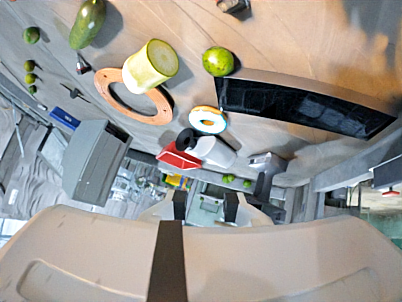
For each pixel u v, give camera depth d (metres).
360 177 0.302
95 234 0.055
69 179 0.598
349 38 0.124
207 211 2.346
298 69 0.201
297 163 0.514
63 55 0.291
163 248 0.051
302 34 0.151
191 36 0.205
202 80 0.292
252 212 0.092
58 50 0.273
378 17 0.083
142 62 0.202
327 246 0.053
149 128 0.622
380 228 4.286
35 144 1.300
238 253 0.055
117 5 0.166
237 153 0.595
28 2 0.132
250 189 0.965
